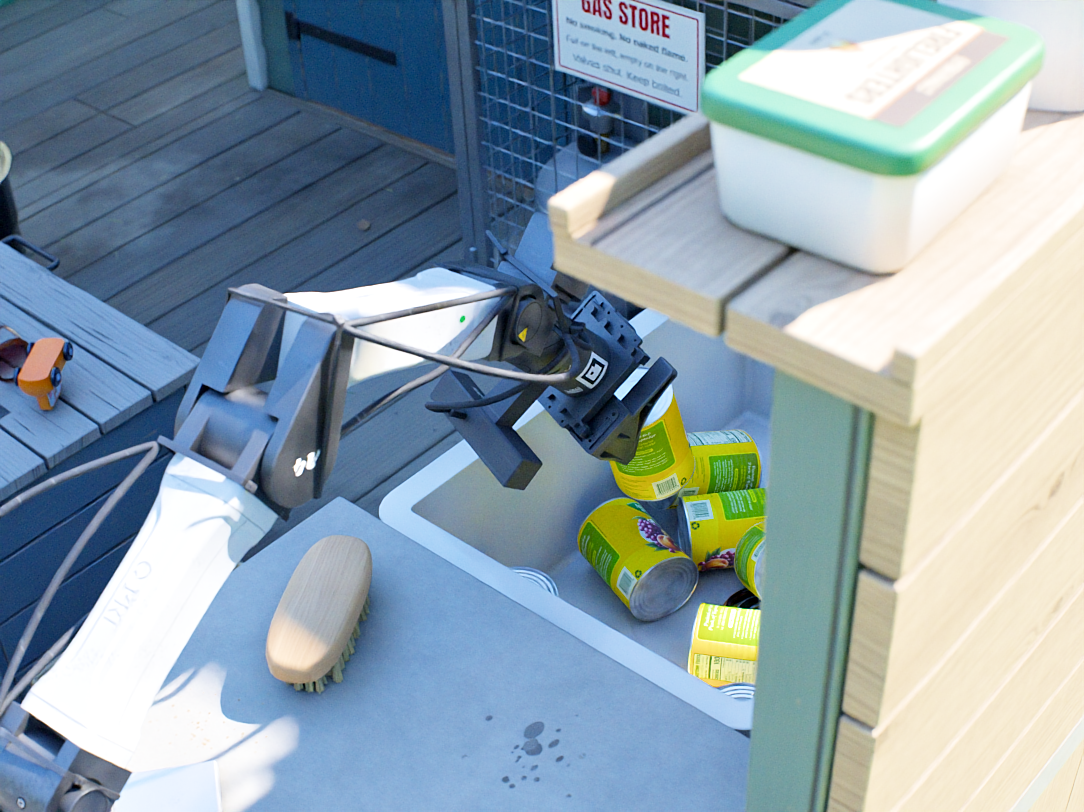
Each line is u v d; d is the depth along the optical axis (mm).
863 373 641
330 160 3688
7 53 4303
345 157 3695
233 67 4116
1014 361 709
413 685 1213
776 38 719
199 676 1229
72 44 4312
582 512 1607
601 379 1342
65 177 3708
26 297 2487
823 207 679
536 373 1283
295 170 3661
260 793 1136
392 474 2808
